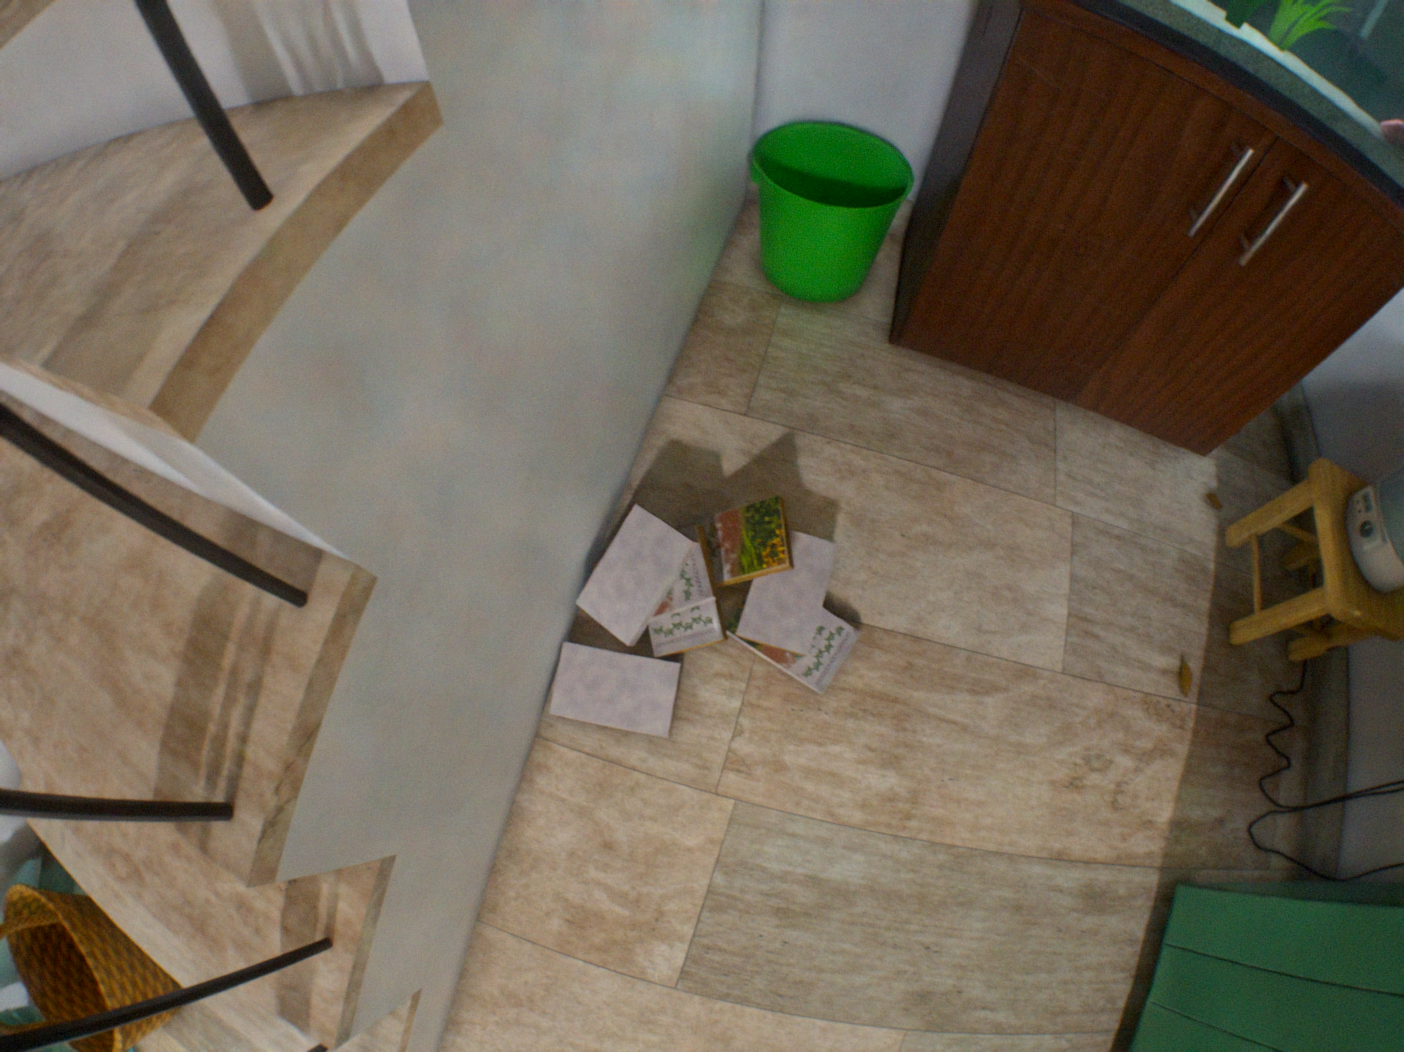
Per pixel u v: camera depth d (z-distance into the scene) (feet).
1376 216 1.239
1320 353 1.967
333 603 1.038
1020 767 2.574
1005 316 2.769
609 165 1.669
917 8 2.420
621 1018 2.089
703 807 2.515
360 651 1.144
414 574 1.313
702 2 1.827
